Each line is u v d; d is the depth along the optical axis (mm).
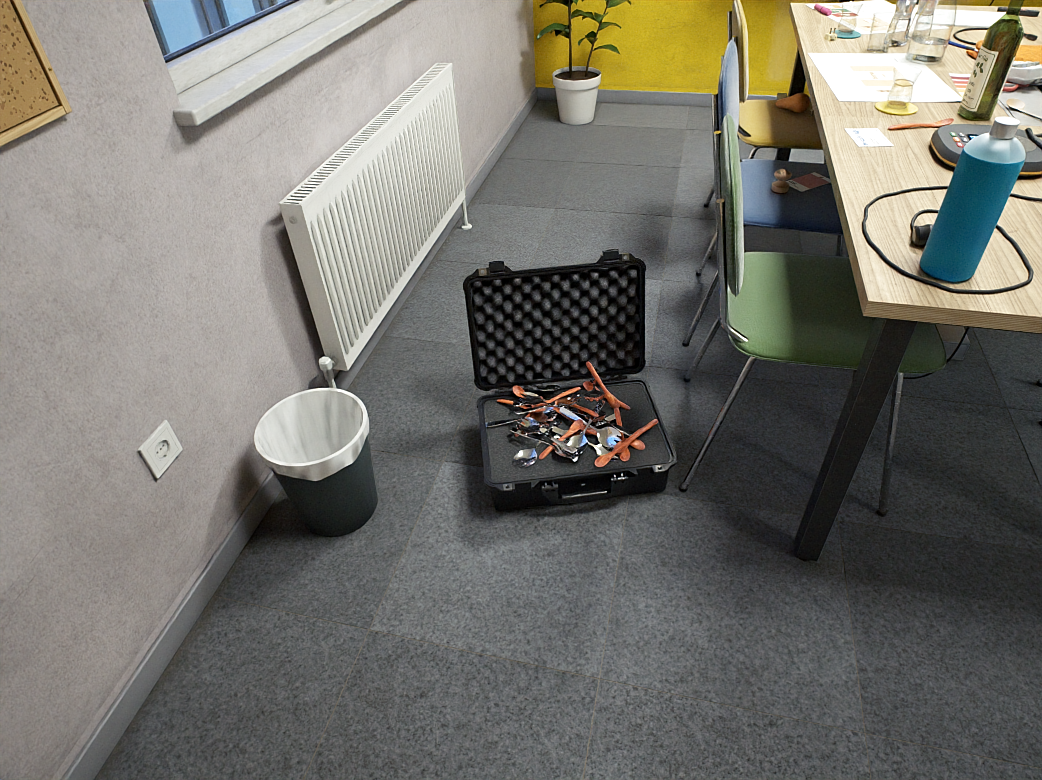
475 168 3027
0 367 975
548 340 1764
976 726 1230
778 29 3443
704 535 1582
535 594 1484
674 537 1582
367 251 1878
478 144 3026
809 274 1575
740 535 1577
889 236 1145
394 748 1251
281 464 1418
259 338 1594
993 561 1492
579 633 1409
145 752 1262
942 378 1960
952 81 1734
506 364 1785
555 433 1690
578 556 1554
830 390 1942
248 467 1613
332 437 1679
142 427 1264
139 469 1269
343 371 2005
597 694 1311
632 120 3642
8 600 1031
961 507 1607
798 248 2551
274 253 1610
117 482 1220
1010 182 921
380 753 1245
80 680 1188
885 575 1479
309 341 1817
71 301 1080
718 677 1325
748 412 1889
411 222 2140
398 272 2085
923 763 1188
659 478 1637
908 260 1085
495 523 1636
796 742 1226
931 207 1217
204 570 1485
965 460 1719
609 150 3342
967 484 1659
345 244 1755
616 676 1336
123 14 1106
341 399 1599
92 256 1108
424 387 2032
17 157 961
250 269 1527
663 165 3177
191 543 1442
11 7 911
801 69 2504
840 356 1355
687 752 1222
